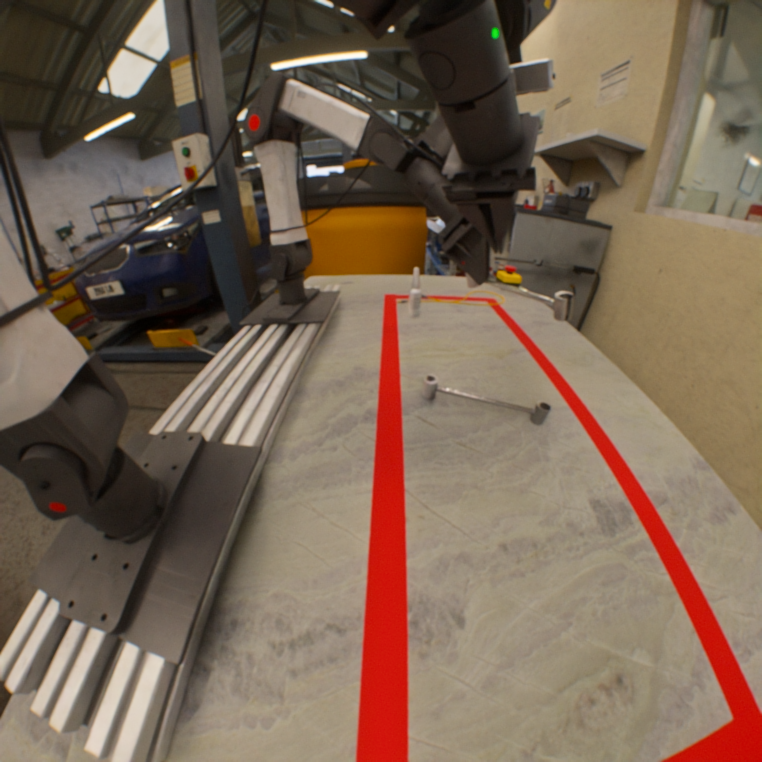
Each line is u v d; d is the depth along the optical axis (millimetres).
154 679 88
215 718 95
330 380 417
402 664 135
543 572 181
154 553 152
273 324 508
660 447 274
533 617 153
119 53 2266
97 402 120
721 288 453
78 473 98
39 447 83
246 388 352
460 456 294
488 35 79
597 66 662
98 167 3867
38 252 82
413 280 574
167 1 440
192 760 70
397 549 210
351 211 1295
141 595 125
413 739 95
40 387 79
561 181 1123
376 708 111
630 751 61
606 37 544
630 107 596
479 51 87
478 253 339
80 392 113
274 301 607
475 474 273
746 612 97
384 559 203
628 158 692
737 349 420
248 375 363
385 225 1351
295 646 143
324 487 263
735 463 406
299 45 2210
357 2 78
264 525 225
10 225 2412
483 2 65
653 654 105
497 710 104
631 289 823
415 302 595
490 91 111
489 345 507
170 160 6007
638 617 131
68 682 68
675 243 588
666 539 177
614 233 873
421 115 6518
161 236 1515
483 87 106
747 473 368
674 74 392
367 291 784
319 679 126
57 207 3232
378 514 239
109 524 132
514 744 85
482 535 216
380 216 1325
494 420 339
